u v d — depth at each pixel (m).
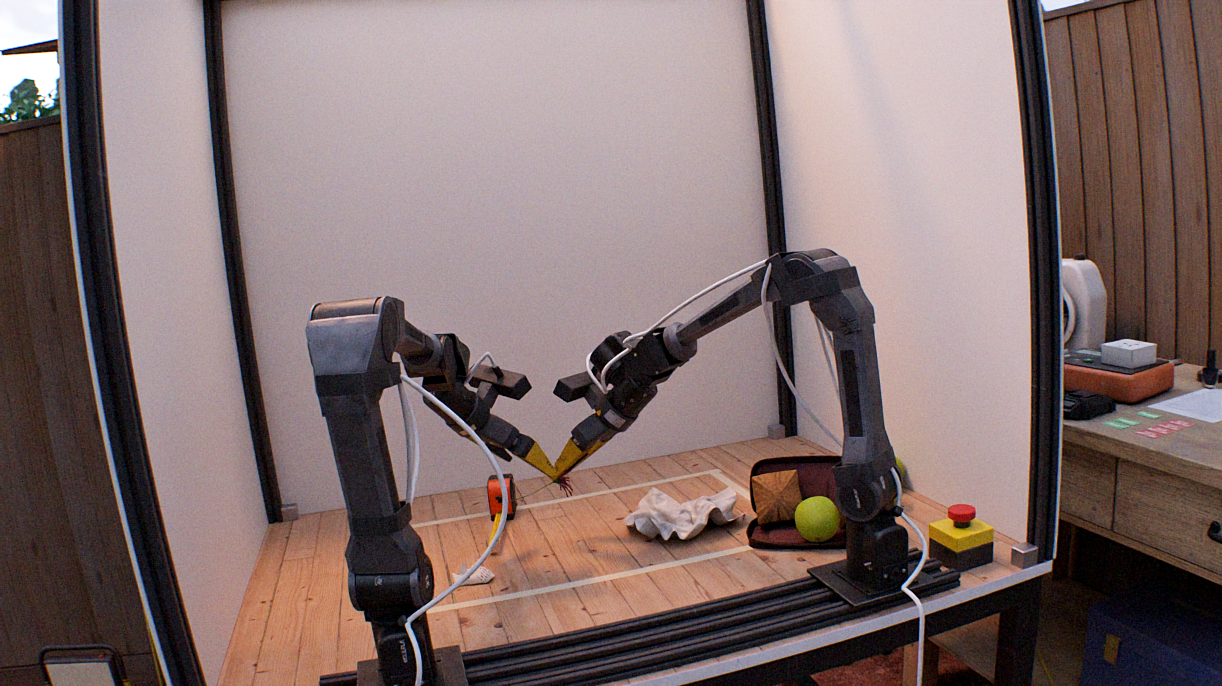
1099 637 1.579
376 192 1.560
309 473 1.594
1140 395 1.479
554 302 1.683
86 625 2.242
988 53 1.073
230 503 1.248
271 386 1.553
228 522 1.210
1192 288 1.755
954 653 1.908
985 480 1.221
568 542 1.364
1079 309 1.863
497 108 1.600
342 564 1.337
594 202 1.677
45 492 2.164
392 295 1.594
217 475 1.189
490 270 1.640
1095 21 1.892
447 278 1.619
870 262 1.465
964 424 1.260
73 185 0.696
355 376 0.807
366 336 0.821
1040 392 1.042
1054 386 1.038
